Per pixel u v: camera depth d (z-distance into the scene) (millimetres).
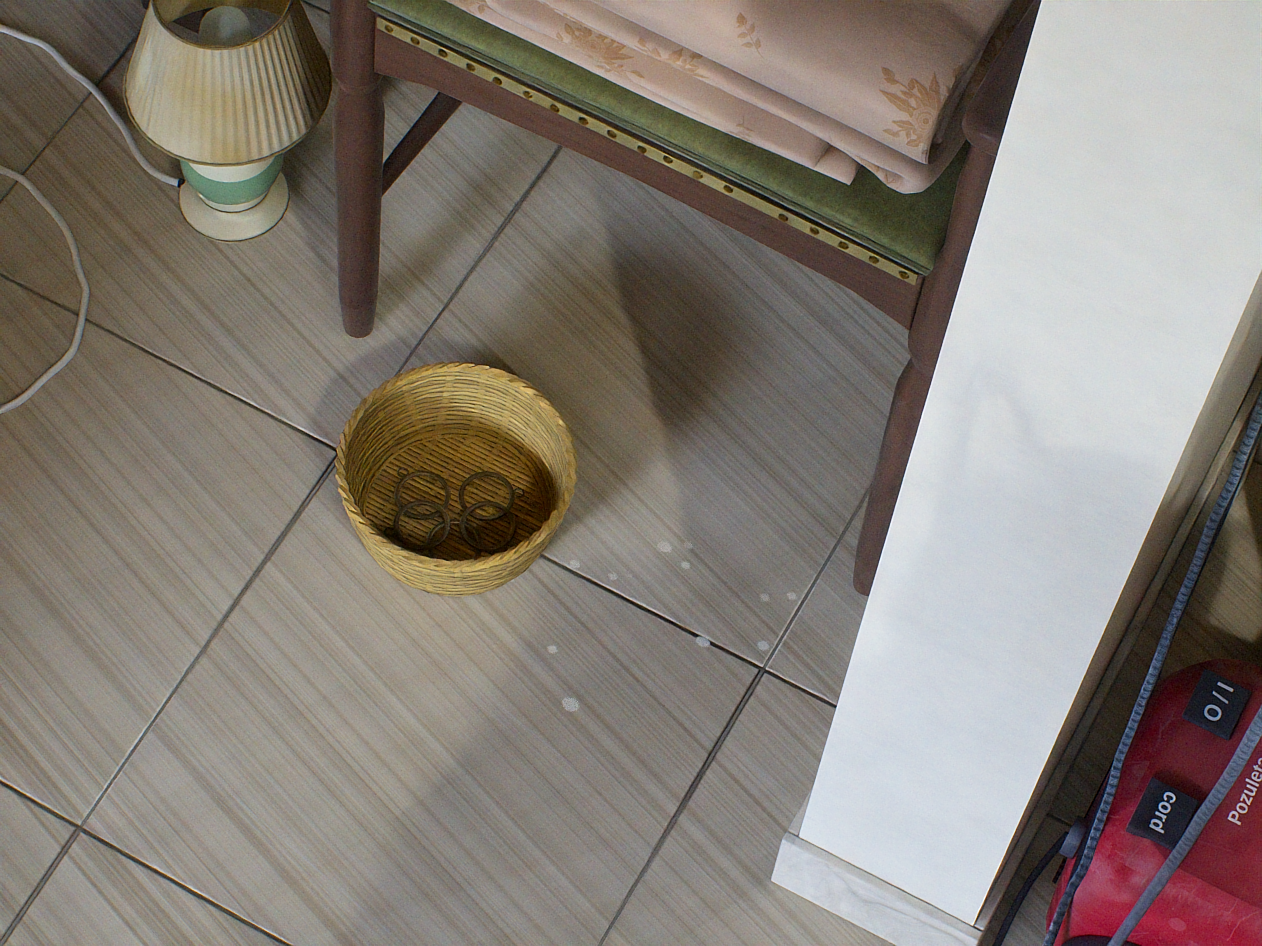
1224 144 1447
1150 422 1653
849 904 2301
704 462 2526
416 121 2455
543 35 2126
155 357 2516
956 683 1979
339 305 2564
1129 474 1701
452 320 2569
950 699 1999
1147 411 1647
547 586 2448
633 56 2113
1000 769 2042
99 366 2504
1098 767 2422
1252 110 1418
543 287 2598
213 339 2532
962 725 2019
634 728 2391
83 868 2272
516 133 2680
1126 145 1483
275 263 2579
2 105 2633
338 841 2310
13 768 2307
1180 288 1550
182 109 2385
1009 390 1694
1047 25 1441
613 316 2591
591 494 2497
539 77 2136
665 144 2124
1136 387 1635
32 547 2409
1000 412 1715
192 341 2528
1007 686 1951
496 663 2406
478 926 2289
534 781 2357
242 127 2396
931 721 2035
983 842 2137
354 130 2286
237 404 2501
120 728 2336
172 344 2524
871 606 1954
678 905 2317
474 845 2323
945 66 1996
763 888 2333
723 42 2015
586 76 2128
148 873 2277
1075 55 1449
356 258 2438
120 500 2441
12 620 2373
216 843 2297
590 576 2457
